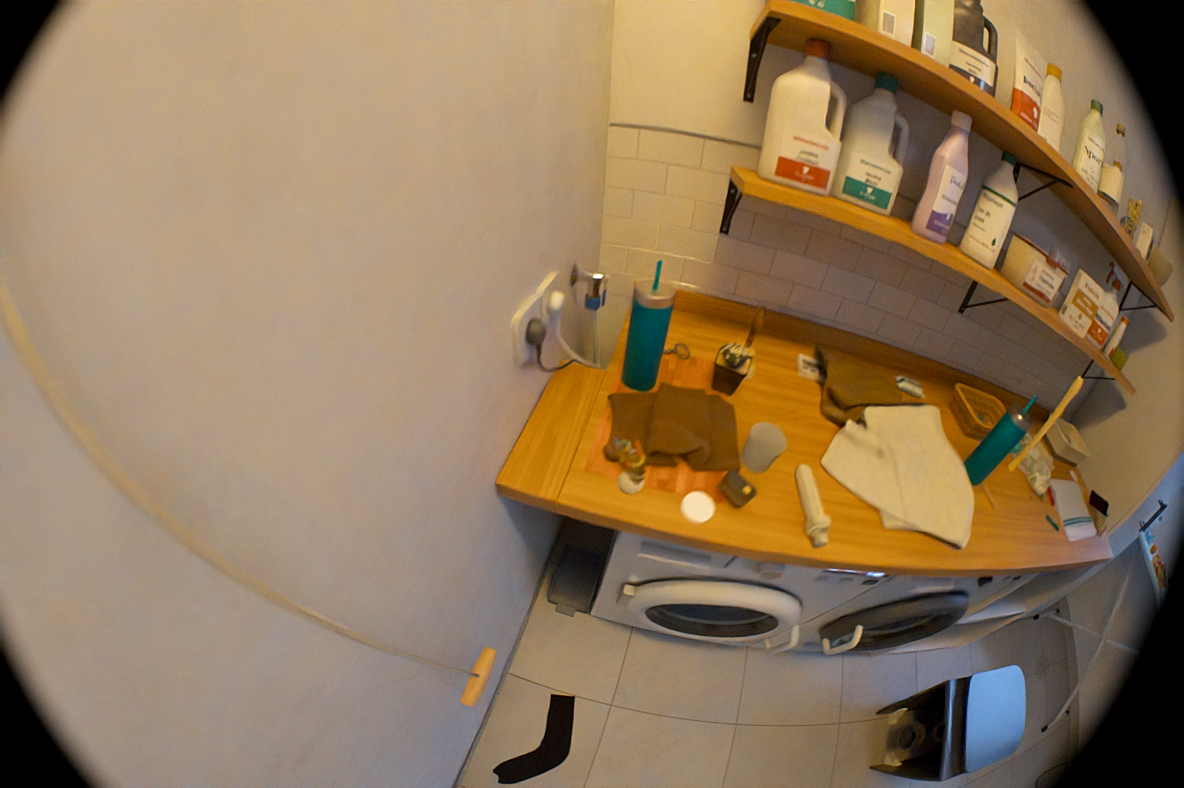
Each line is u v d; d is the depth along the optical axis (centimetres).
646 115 66.8
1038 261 31.0
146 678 5.1
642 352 62.9
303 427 18.4
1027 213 36.8
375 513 26.7
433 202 25.9
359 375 22.8
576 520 140.6
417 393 30.3
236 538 13.5
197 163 8.3
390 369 26.1
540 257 52.1
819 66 37.0
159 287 8.3
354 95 15.0
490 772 66.2
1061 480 37.2
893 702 65.4
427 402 32.1
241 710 10.7
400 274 24.6
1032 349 52.7
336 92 13.7
